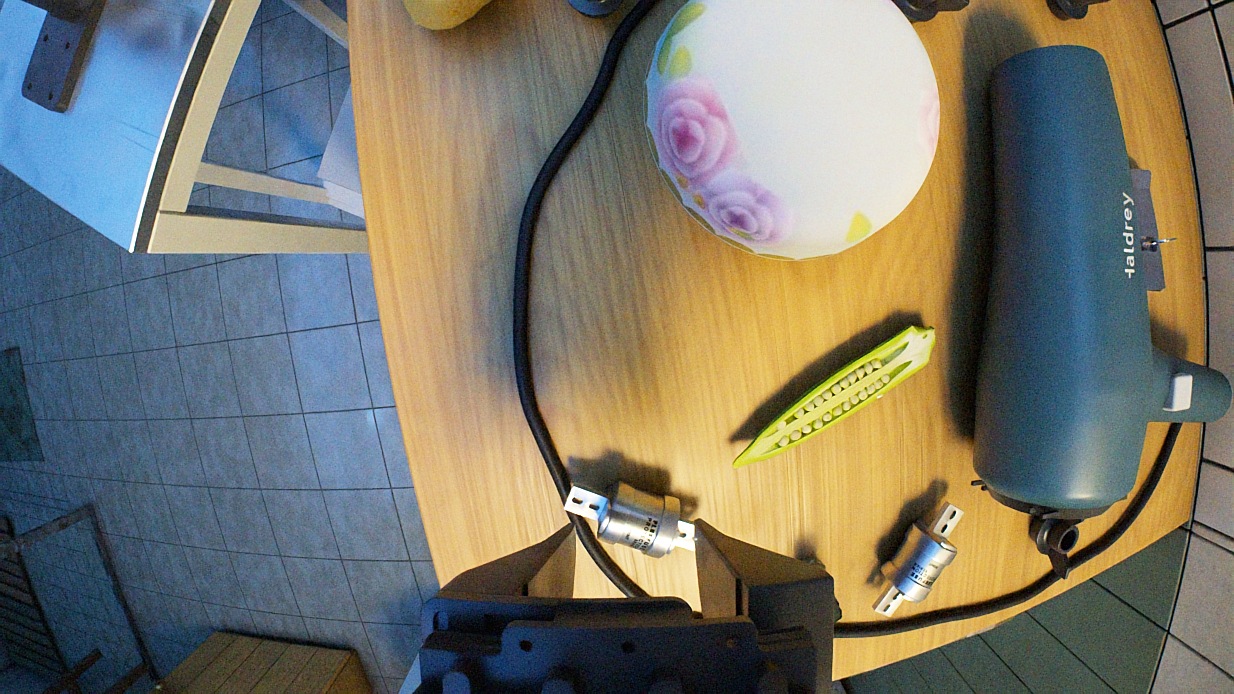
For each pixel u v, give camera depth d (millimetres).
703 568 146
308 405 1144
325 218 1141
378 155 242
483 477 237
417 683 767
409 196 240
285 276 1150
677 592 228
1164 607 200
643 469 230
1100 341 139
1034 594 203
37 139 283
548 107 235
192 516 1181
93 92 277
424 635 98
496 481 236
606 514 204
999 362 176
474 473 237
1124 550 201
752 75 146
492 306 237
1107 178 146
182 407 1181
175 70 269
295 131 1151
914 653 215
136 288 1197
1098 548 199
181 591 1190
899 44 143
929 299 219
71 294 1226
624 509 205
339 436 1137
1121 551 201
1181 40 188
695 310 229
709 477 228
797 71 144
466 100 238
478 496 237
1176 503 197
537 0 236
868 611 219
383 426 1127
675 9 230
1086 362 141
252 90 1164
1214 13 159
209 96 300
